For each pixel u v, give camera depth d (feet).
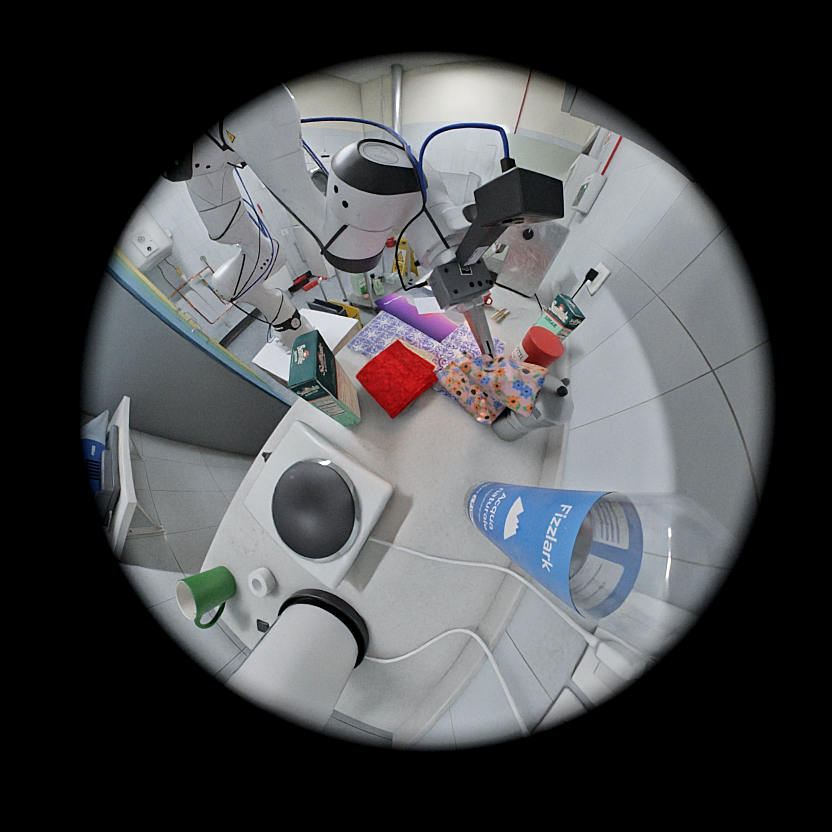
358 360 1.260
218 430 1.945
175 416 1.178
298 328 1.677
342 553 0.555
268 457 0.745
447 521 0.824
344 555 0.562
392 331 1.408
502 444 1.034
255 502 0.600
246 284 0.908
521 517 0.375
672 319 0.349
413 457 0.973
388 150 0.253
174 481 0.841
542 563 0.238
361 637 0.444
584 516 0.218
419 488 0.898
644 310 0.519
